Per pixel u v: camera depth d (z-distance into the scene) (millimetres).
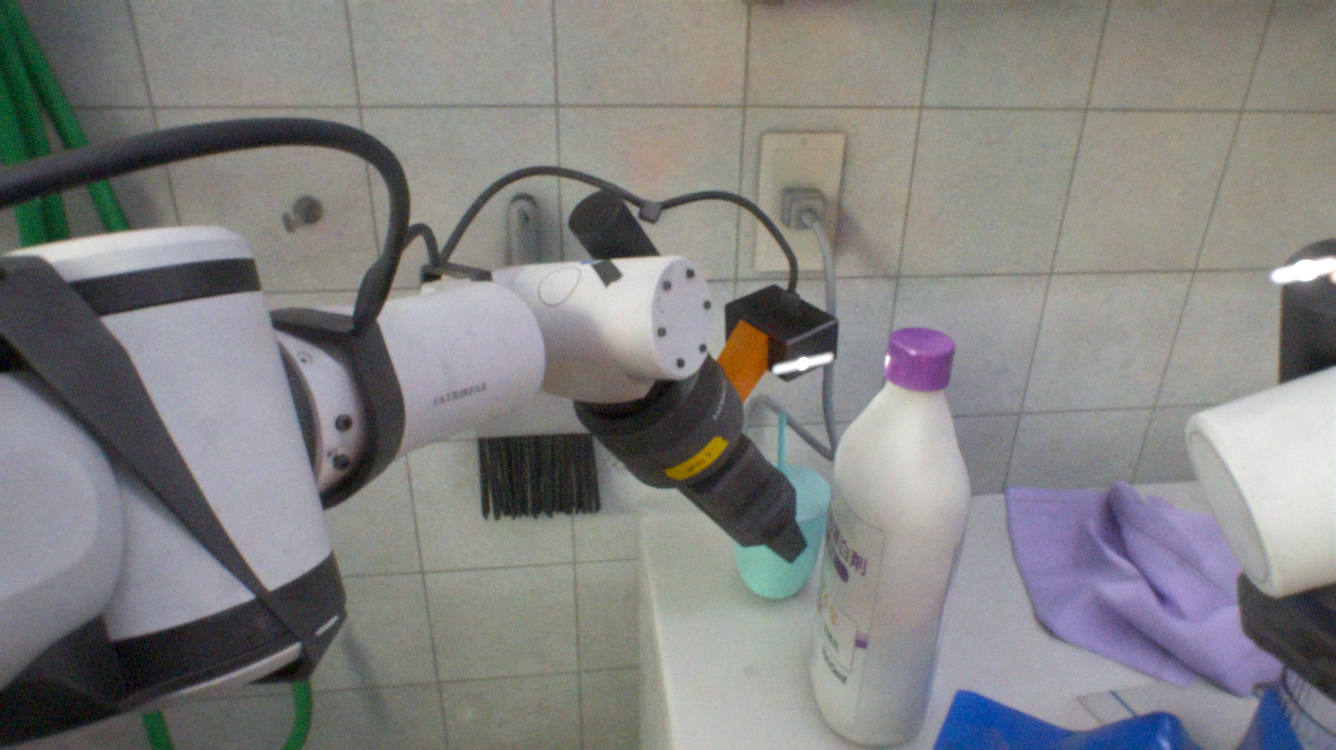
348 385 322
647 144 719
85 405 218
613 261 475
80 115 651
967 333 842
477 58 672
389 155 203
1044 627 689
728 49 695
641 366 457
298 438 277
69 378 216
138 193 681
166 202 687
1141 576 690
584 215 503
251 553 250
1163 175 795
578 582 911
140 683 239
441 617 908
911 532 500
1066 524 800
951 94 735
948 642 672
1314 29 753
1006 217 793
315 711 942
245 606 248
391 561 868
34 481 204
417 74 671
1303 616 340
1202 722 607
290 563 260
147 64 642
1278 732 517
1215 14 735
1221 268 848
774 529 593
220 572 244
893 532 502
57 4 617
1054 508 828
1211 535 704
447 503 847
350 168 695
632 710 1005
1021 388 879
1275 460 271
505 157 708
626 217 499
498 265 748
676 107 709
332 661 914
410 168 702
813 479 698
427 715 966
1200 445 304
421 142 694
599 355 464
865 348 834
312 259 723
